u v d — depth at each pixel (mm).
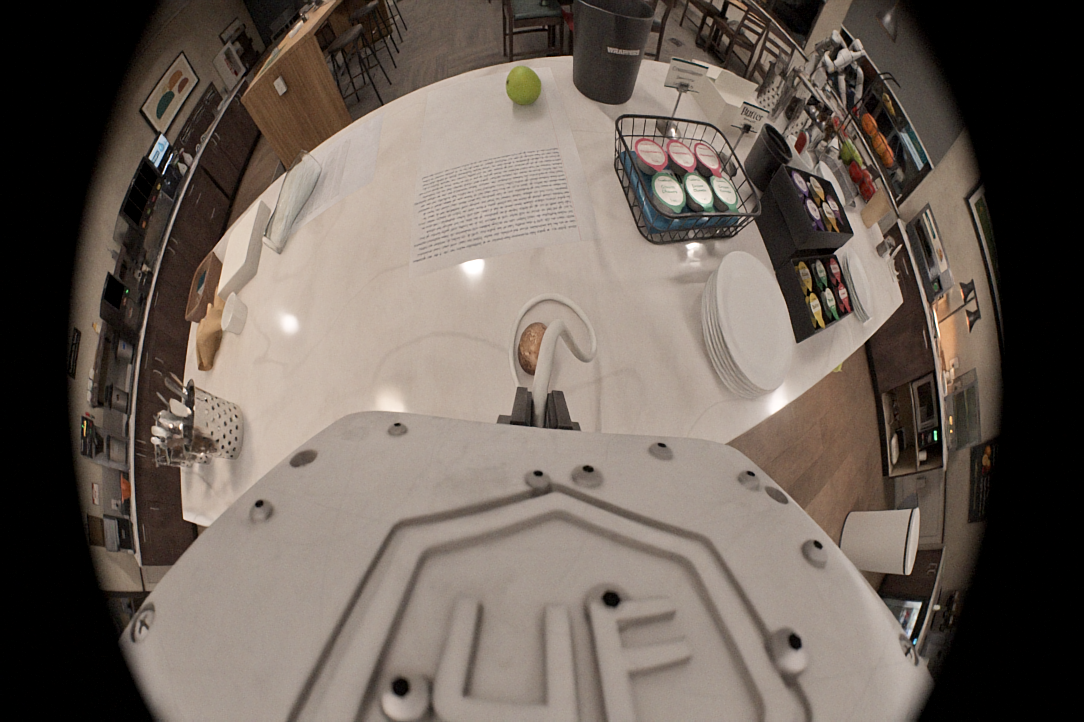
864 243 421
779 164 342
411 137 445
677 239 377
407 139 445
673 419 324
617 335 349
